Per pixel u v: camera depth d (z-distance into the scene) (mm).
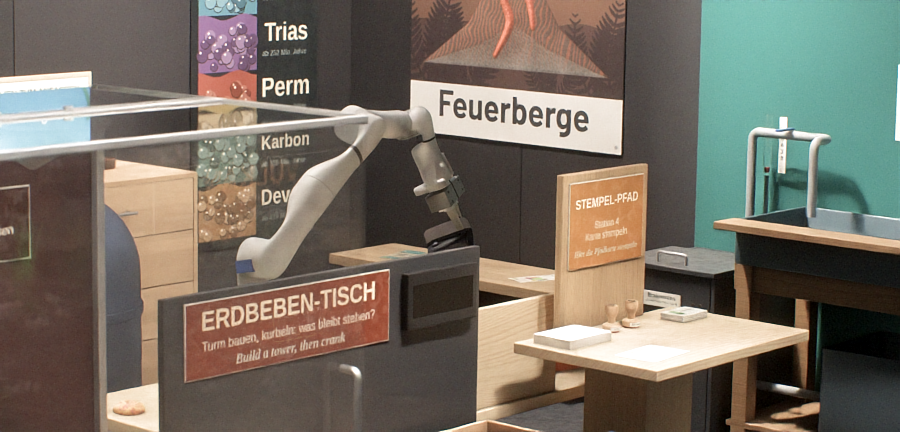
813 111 7363
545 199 8249
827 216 7298
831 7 7269
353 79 8892
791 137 7315
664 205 7862
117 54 7953
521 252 8360
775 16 7429
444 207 5392
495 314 4737
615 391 4797
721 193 7665
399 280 4395
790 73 7411
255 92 8496
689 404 4870
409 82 8676
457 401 4577
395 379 4420
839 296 6816
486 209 8462
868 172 7236
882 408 6752
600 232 4865
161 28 8100
